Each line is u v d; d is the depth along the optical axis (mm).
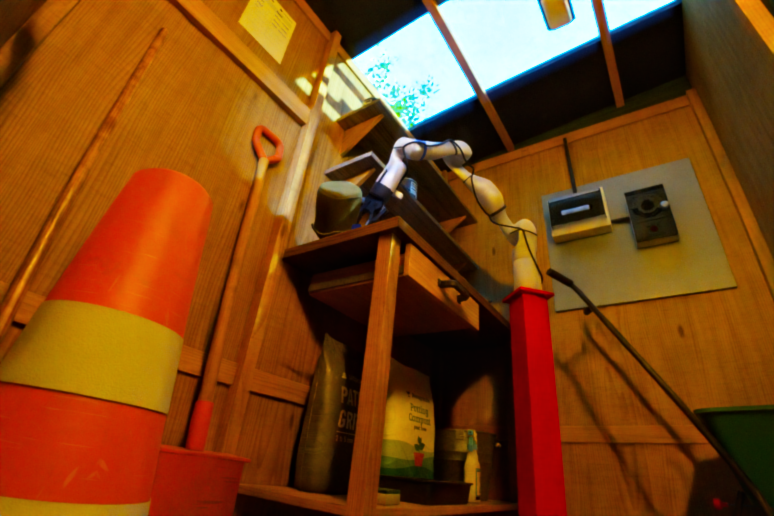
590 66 1946
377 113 1654
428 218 1763
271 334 1188
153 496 687
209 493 771
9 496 155
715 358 1373
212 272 1067
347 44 1885
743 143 1392
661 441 1343
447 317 1322
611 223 1818
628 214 1791
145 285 227
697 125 1805
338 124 1726
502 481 1581
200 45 1186
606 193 1900
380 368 900
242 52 1296
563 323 1746
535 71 1983
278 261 1221
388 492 874
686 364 1416
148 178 263
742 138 1388
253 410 1078
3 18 577
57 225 652
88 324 201
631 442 1392
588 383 1576
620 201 1841
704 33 1486
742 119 1337
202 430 822
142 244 236
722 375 1339
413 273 1077
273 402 1139
